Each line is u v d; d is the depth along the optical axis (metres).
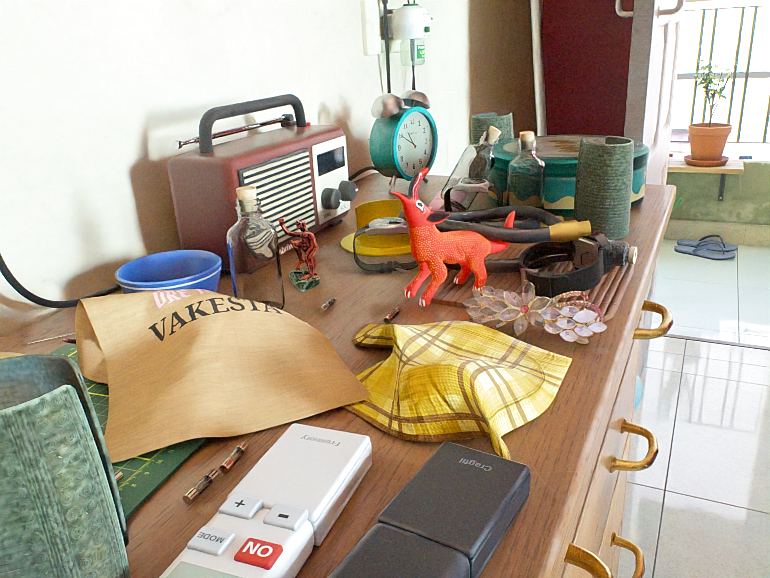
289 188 0.662
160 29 0.650
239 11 0.751
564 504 0.305
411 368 0.374
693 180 3.097
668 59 1.574
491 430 0.338
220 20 0.725
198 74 0.704
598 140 0.840
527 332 0.477
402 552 0.257
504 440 0.354
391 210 0.721
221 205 0.596
